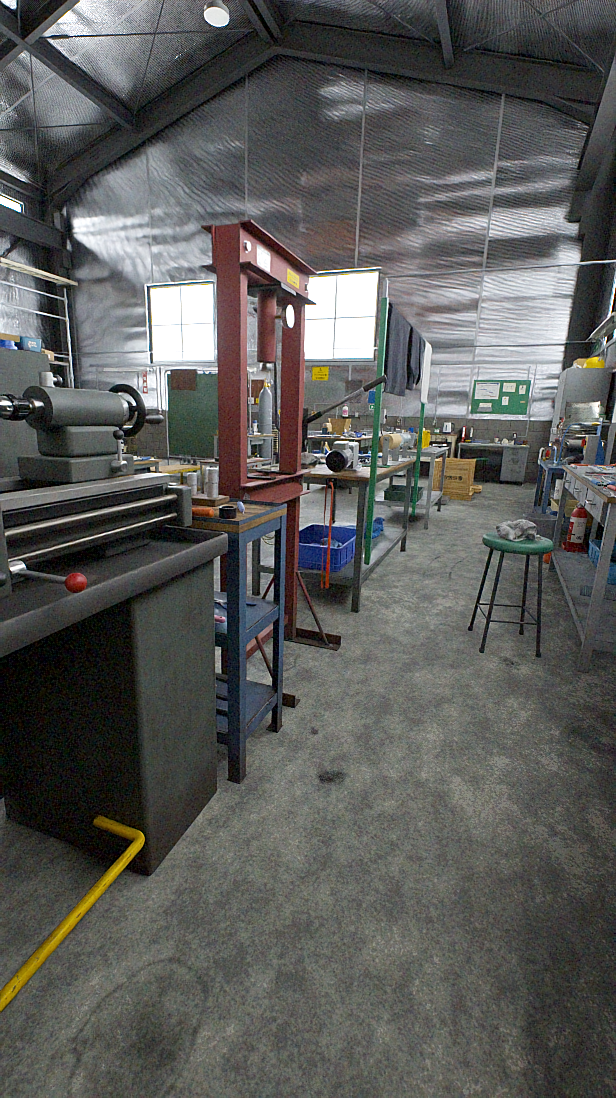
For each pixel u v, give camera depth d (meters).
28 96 9.787
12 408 0.988
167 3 8.682
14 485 1.114
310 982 1.030
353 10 8.535
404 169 9.474
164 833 1.279
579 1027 0.968
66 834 1.327
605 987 1.038
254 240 1.714
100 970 1.040
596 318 8.663
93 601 0.885
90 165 11.596
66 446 1.098
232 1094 0.857
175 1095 0.853
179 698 1.266
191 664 1.299
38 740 1.276
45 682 1.213
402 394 3.091
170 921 1.145
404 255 9.816
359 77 9.390
